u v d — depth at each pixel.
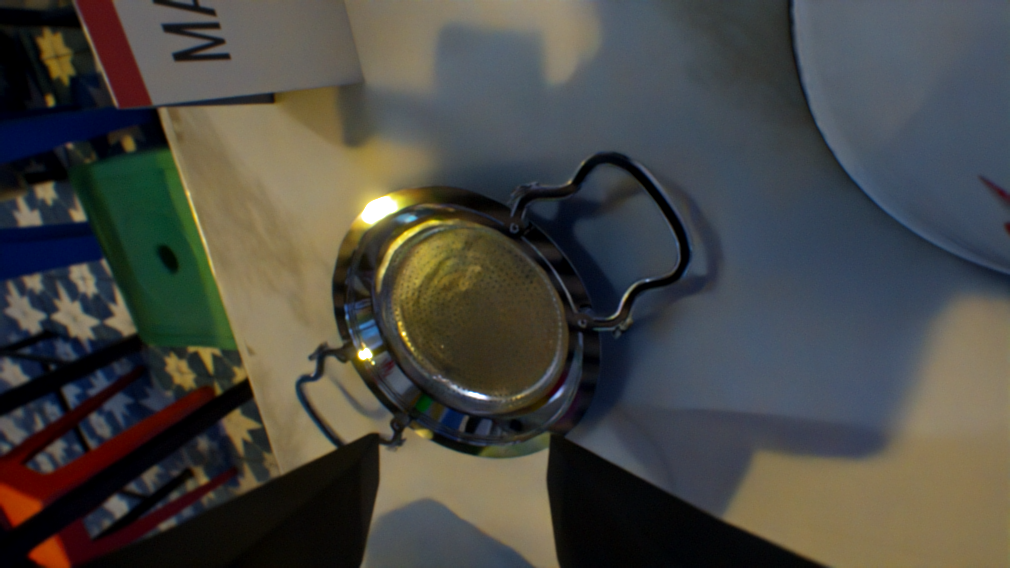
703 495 0.154
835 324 0.123
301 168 0.165
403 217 0.146
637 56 0.117
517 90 0.130
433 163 0.147
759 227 0.121
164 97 0.109
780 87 0.109
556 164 0.134
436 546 0.212
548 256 0.129
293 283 0.186
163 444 0.791
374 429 0.199
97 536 1.530
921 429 0.124
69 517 0.680
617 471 0.072
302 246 0.178
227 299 0.203
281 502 0.057
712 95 0.114
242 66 0.121
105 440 1.948
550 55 0.124
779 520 0.148
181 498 1.516
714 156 0.119
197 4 0.113
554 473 0.087
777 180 0.116
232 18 0.118
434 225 0.151
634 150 0.125
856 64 0.078
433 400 0.173
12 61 1.341
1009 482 0.121
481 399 0.170
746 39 0.108
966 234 0.079
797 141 0.112
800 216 0.117
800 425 0.135
